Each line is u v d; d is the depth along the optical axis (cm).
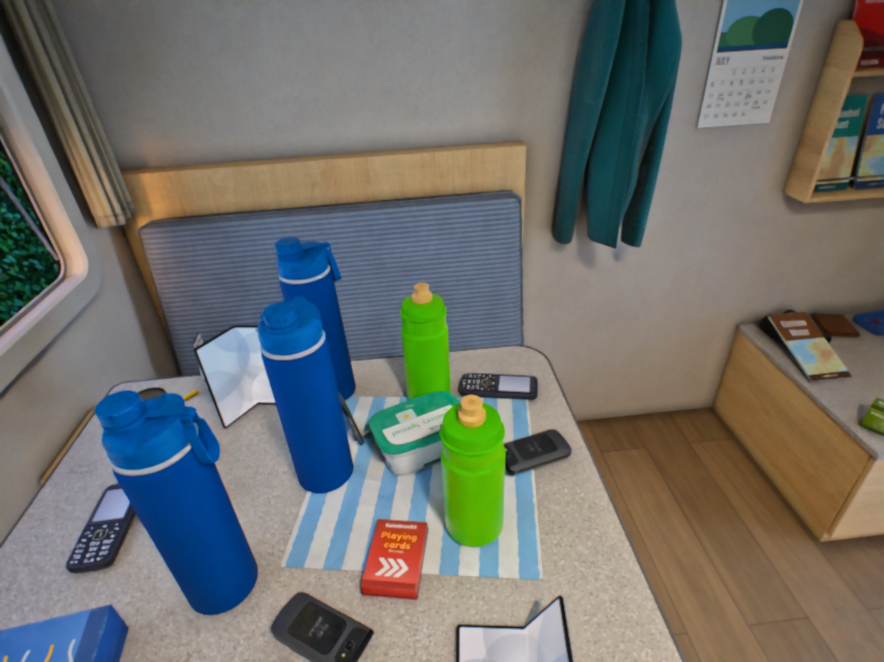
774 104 129.4
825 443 134.3
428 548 63.4
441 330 78.8
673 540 141.9
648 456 167.6
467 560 61.8
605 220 125.4
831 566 133.6
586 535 64.0
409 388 84.0
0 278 289.8
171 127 119.0
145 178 119.6
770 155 136.6
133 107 116.0
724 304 161.5
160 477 45.9
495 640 53.6
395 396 88.1
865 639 118.6
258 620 57.1
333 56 114.4
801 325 151.4
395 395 88.3
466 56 116.9
